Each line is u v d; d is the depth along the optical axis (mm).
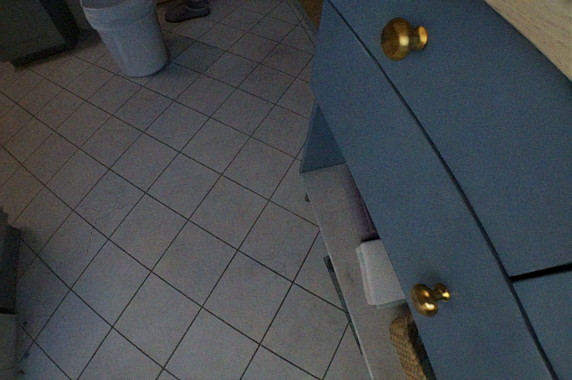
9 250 754
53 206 881
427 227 248
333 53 355
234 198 913
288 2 1524
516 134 141
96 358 668
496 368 181
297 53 1282
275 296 770
